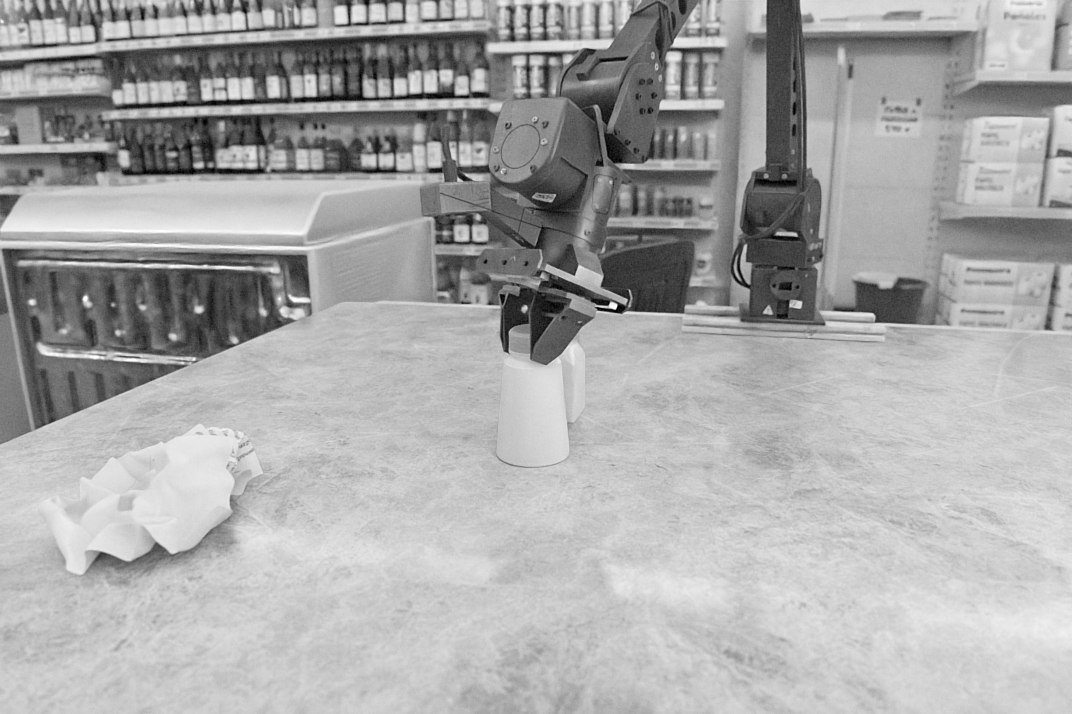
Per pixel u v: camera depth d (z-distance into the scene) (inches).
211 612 16.29
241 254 55.43
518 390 23.49
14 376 74.88
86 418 28.27
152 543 18.53
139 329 58.60
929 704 13.40
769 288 39.83
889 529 19.77
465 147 155.41
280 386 32.14
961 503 21.16
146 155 170.93
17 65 184.54
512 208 22.66
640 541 19.33
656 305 79.29
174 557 18.52
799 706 13.44
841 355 36.60
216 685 14.01
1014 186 131.92
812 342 39.08
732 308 43.71
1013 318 137.69
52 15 167.55
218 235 54.43
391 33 151.11
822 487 22.31
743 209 38.93
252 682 14.11
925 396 30.45
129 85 167.30
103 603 16.55
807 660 14.69
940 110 142.86
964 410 28.76
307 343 39.30
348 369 34.61
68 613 16.15
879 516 20.49
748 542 19.22
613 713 13.35
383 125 166.09
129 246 56.48
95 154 186.46
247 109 161.77
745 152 152.25
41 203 59.74
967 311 139.19
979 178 132.66
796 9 34.41
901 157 146.50
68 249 57.95
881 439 25.96
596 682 14.16
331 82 158.73
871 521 20.22
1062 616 15.85
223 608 16.44
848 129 147.18
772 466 23.83
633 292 75.85
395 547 19.07
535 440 23.67
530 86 150.23
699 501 21.50
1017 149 130.17
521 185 21.22
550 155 20.80
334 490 22.28
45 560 18.28
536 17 145.71
